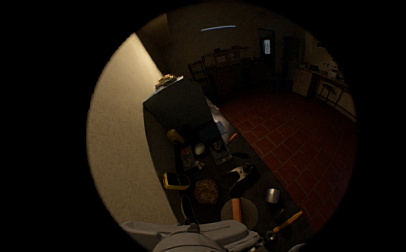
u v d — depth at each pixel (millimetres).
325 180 617
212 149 429
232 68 2112
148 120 364
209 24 1326
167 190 275
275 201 207
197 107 526
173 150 508
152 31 570
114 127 154
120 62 183
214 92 2800
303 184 729
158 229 68
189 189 342
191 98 471
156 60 839
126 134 198
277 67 3100
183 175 354
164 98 398
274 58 2777
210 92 2611
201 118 592
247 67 2229
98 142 92
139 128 277
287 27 1629
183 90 420
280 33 1861
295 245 104
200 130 578
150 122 377
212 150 425
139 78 356
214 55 2066
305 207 558
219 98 2657
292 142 1127
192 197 316
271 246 133
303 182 743
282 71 3339
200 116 578
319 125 1120
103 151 101
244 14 1228
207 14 1076
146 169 231
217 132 525
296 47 2081
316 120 1208
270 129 1402
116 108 172
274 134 1316
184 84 401
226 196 294
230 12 1137
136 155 214
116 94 174
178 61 1813
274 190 229
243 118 1752
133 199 128
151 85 516
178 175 329
